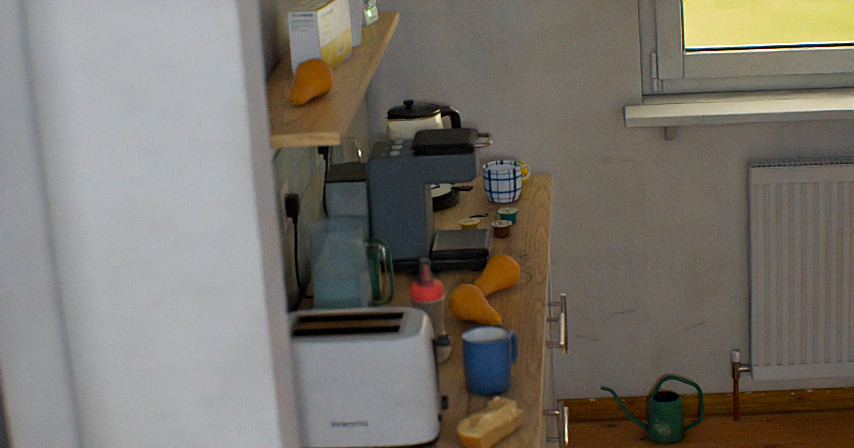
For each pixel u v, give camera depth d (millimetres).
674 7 4723
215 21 1883
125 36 1896
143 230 1962
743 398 4947
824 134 4709
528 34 4697
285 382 2079
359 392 2752
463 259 3579
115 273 1980
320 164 3892
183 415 2026
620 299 4900
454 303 3298
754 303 4771
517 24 4691
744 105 4648
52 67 1913
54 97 1923
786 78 4774
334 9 3366
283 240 3398
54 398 1950
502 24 4695
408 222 3562
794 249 4711
